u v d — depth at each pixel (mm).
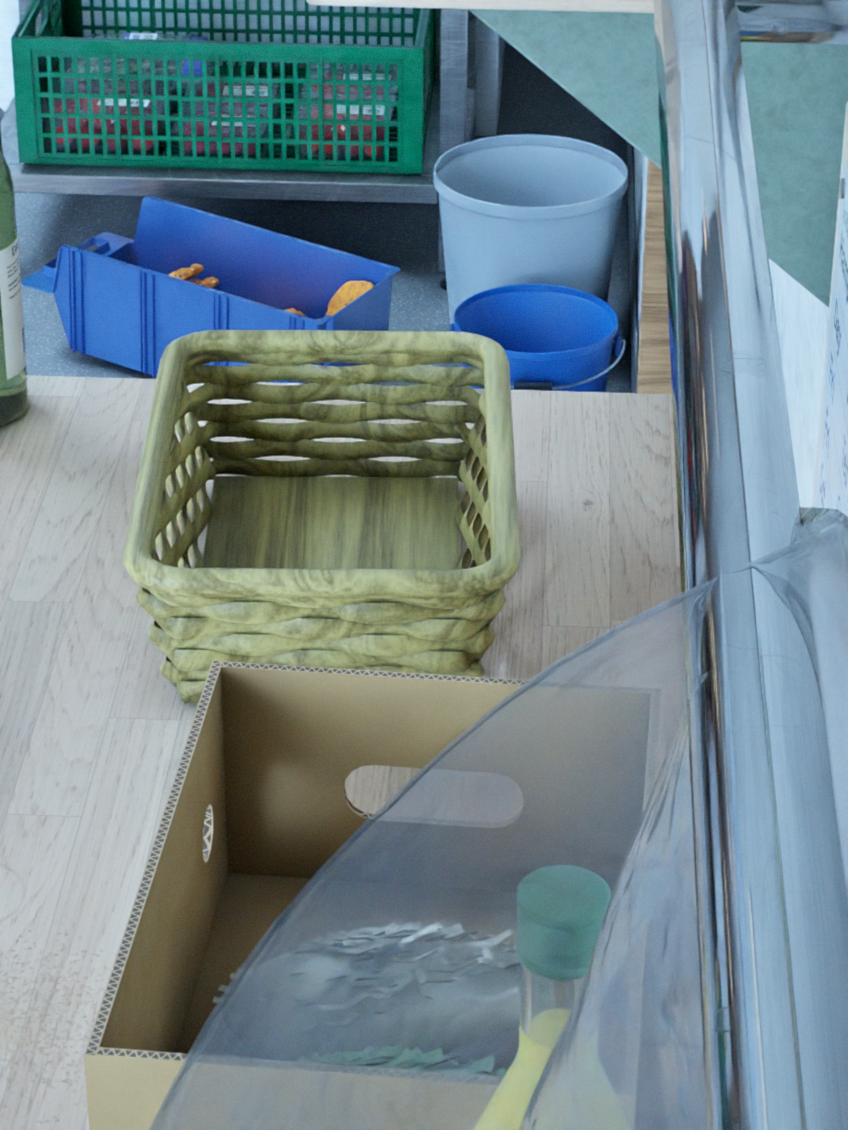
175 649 1567
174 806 1282
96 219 4484
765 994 372
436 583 1524
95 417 1904
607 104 1062
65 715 1586
